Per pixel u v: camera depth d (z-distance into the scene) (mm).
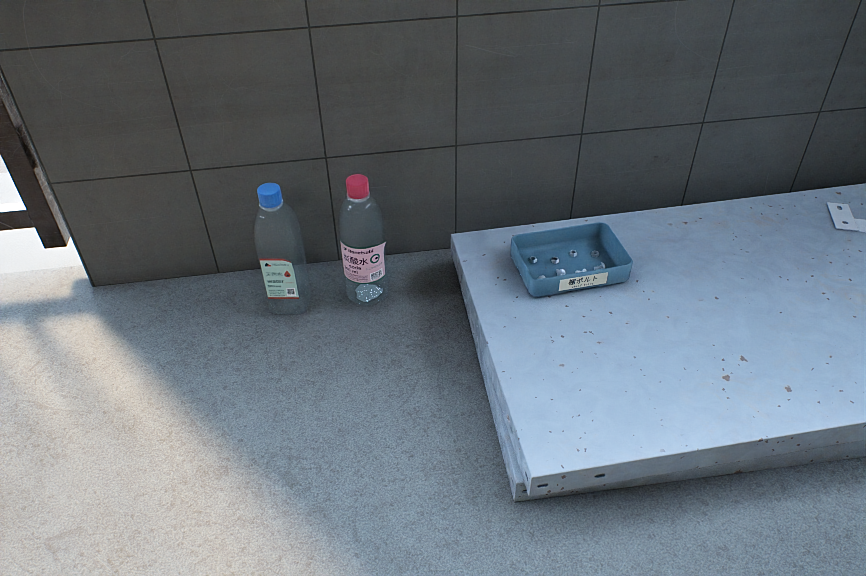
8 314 1136
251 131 1046
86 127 1004
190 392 1009
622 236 1132
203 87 992
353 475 902
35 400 1002
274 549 829
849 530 835
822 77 1132
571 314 1001
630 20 1022
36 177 1093
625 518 851
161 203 1101
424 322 1106
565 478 818
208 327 1106
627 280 1053
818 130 1198
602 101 1101
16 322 1122
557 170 1171
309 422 966
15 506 877
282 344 1076
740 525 842
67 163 1035
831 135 1208
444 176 1146
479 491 882
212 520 858
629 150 1167
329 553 824
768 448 854
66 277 1202
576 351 948
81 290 1176
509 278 1061
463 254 1105
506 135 1114
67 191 1064
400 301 1143
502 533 839
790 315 992
